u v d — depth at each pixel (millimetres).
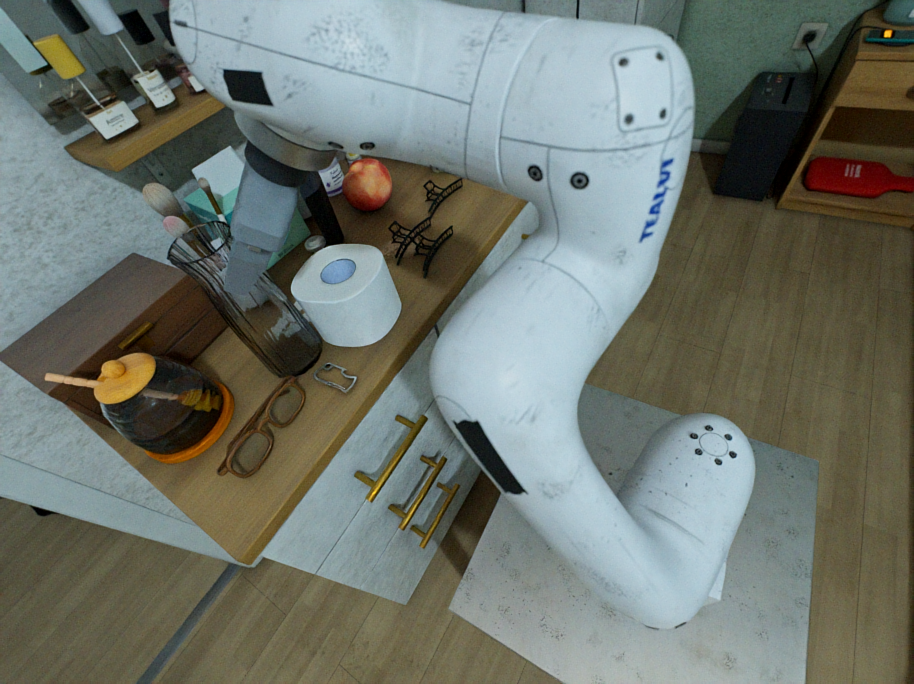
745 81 1702
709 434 305
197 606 1106
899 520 966
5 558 1287
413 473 712
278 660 1002
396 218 732
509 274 215
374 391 519
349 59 178
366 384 520
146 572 1187
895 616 867
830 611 889
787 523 503
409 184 794
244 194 324
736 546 497
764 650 437
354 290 496
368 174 696
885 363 1199
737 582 476
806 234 1549
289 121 210
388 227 661
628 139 159
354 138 209
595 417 627
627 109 154
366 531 634
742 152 1599
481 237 660
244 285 410
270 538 443
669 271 1551
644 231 193
